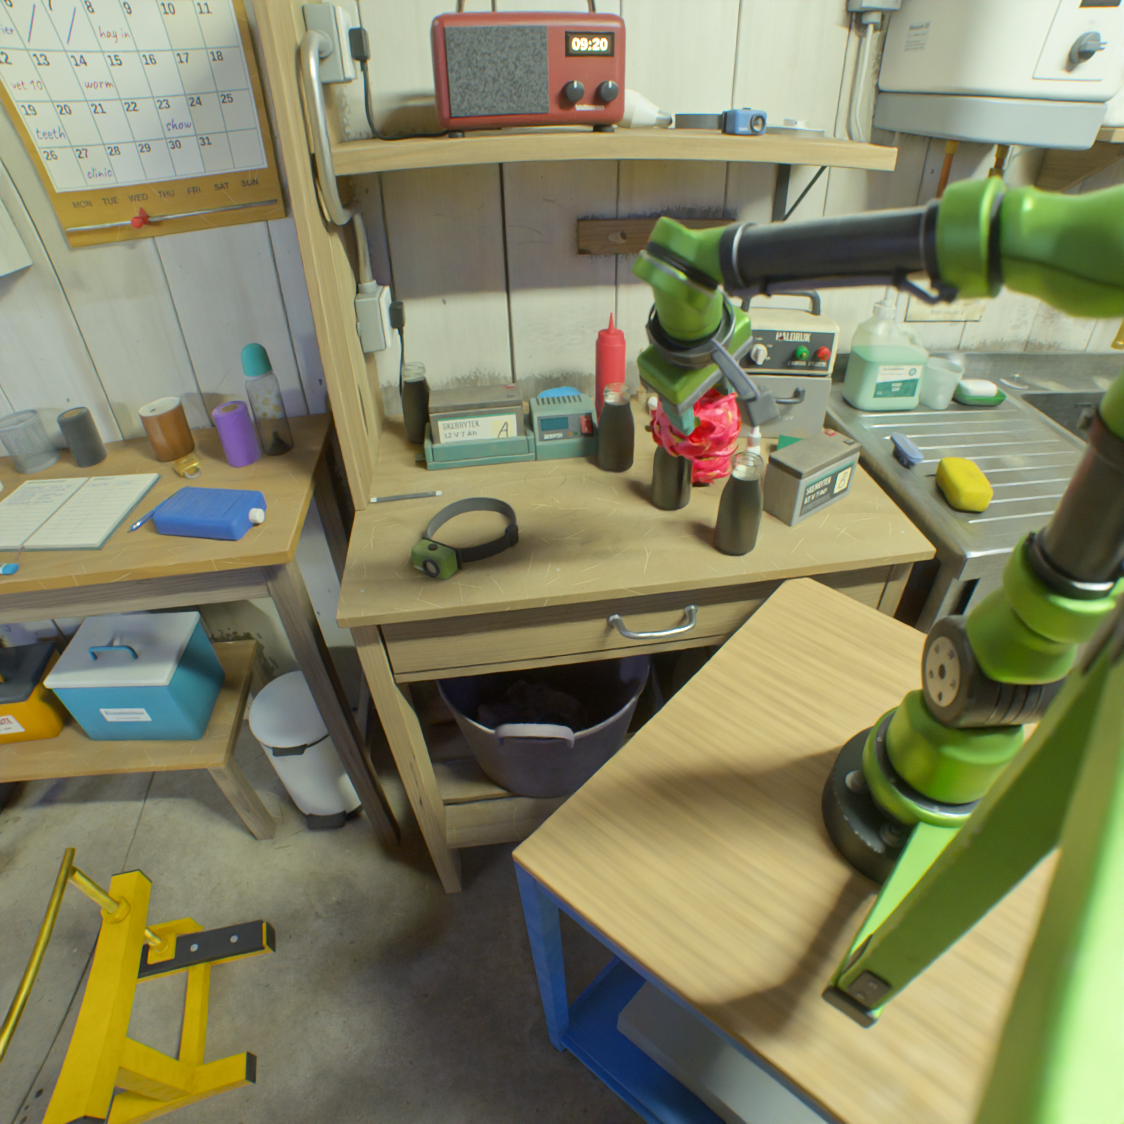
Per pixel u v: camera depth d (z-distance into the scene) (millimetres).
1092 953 92
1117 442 287
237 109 867
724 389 635
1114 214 240
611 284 1162
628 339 1234
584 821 606
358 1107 1012
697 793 629
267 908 1306
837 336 1031
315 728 1308
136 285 1001
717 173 1061
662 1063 943
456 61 724
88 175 878
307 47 649
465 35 708
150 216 933
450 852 1271
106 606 913
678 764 657
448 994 1183
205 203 940
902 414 1219
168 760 1235
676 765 656
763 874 558
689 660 1465
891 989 356
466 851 1444
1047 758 219
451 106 756
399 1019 1139
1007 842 249
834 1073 422
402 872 1396
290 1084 1035
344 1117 999
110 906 930
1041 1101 79
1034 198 266
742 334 528
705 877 558
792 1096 844
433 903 1340
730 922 523
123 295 1006
